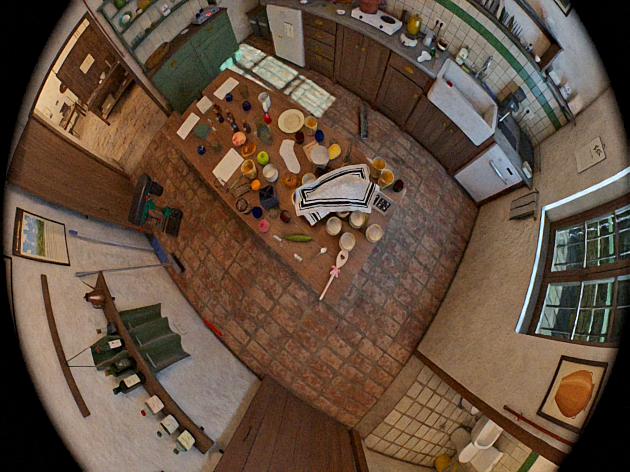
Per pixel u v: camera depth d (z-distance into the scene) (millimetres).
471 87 1282
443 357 1258
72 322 359
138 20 782
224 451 636
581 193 412
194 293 1791
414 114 1725
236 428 925
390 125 2102
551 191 772
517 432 270
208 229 1904
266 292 1807
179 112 2015
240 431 842
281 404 1369
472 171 1611
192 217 1924
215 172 1191
